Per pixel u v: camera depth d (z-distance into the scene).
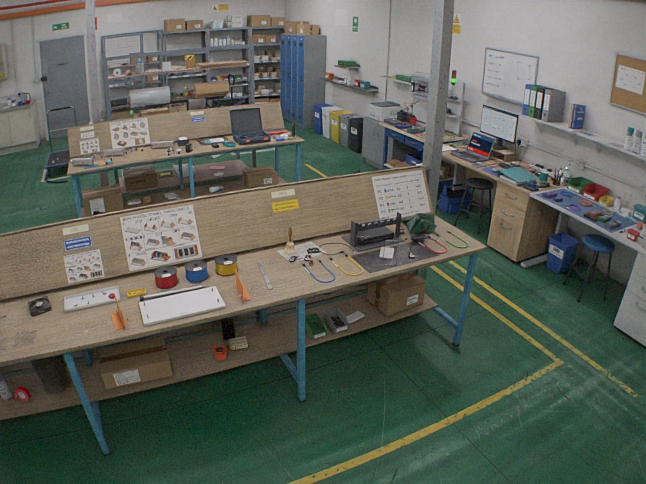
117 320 2.087
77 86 8.387
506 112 4.762
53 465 2.111
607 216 3.521
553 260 4.206
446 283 4.021
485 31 4.986
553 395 2.760
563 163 4.450
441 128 3.213
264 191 2.807
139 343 2.698
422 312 3.626
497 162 4.818
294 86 8.967
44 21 7.489
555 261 4.185
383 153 6.215
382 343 3.277
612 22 3.505
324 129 8.412
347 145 7.793
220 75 9.740
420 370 3.022
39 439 2.254
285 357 2.879
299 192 2.900
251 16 9.120
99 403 2.594
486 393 2.812
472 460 2.335
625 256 3.789
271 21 9.392
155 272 2.372
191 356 2.818
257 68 9.950
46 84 8.043
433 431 2.541
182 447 2.369
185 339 3.234
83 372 2.590
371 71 7.295
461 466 2.302
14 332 1.925
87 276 2.350
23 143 7.811
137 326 2.062
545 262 4.393
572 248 4.092
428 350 3.210
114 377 2.474
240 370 2.979
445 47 2.951
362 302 3.427
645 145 3.312
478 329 3.427
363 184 3.090
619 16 3.420
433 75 3.067
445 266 4.290
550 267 4.260
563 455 2.305
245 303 2.276
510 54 4.733
